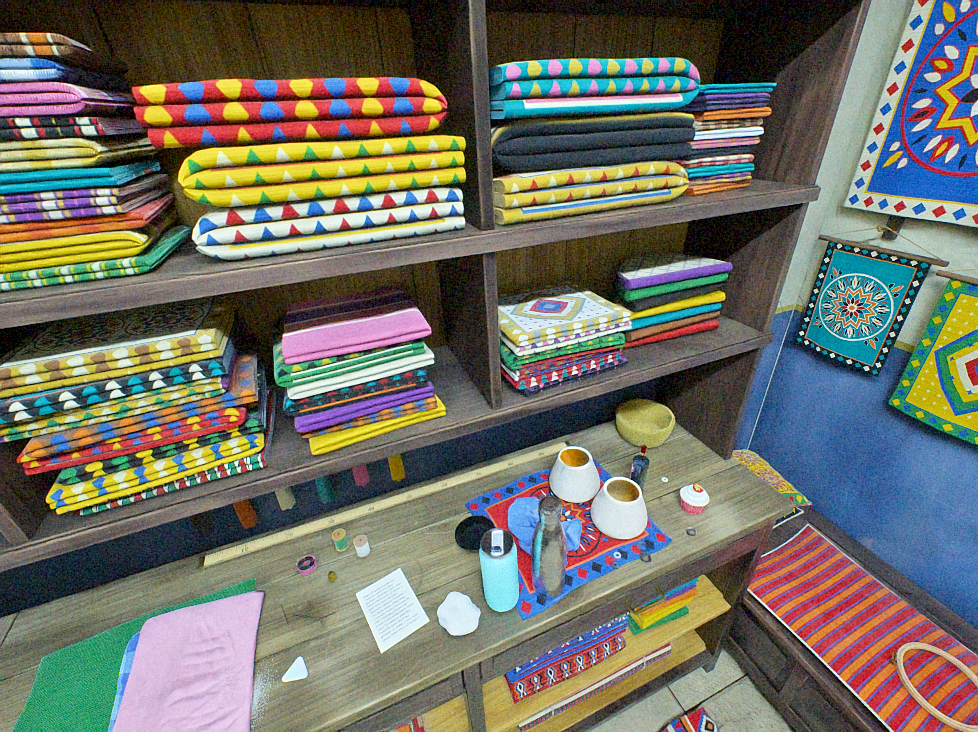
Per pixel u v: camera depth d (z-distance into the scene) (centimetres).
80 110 44.7
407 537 106.2
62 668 83.3
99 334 61.4
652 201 75.6
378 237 60.5
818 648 118.7
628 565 97.4
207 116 48.5
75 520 62.2
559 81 60.6
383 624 88.1
